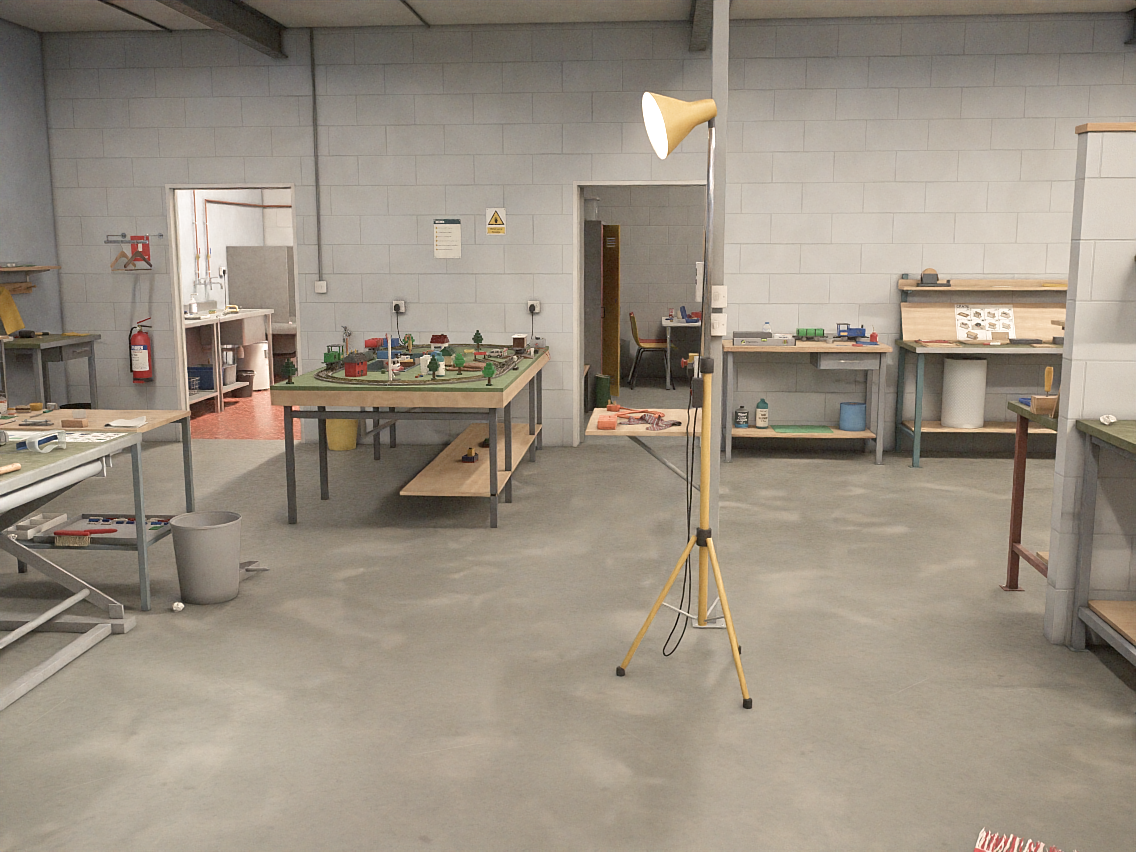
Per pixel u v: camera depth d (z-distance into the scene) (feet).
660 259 43.136
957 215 27.027
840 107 26.850
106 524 16.957
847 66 26.687
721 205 14.259
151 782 10.738
